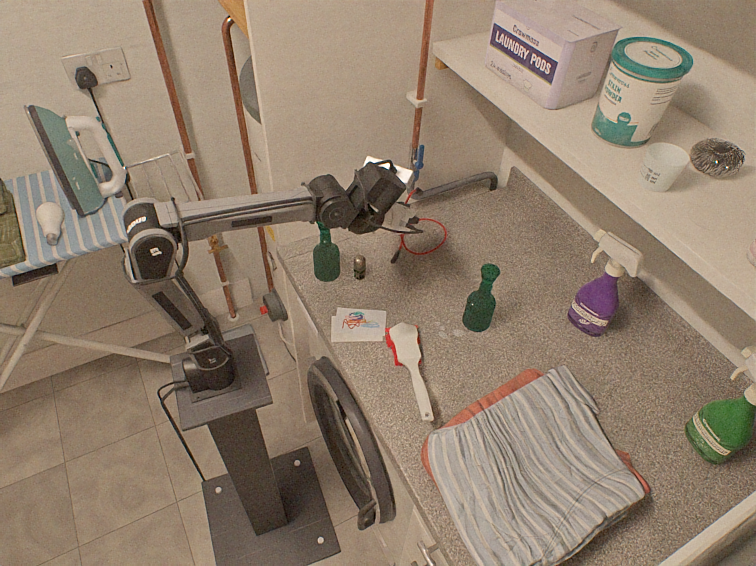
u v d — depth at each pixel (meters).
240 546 1.653
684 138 0.864
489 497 0.798
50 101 1.398
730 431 0.868
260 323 2.221
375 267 1.210
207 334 0.929
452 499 0.810
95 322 1.982
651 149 0.769
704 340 1.029
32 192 1.405
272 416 1.952
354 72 1.023
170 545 1.661
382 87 1.077
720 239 0.713
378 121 1.132
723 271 0.675
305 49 0.945
